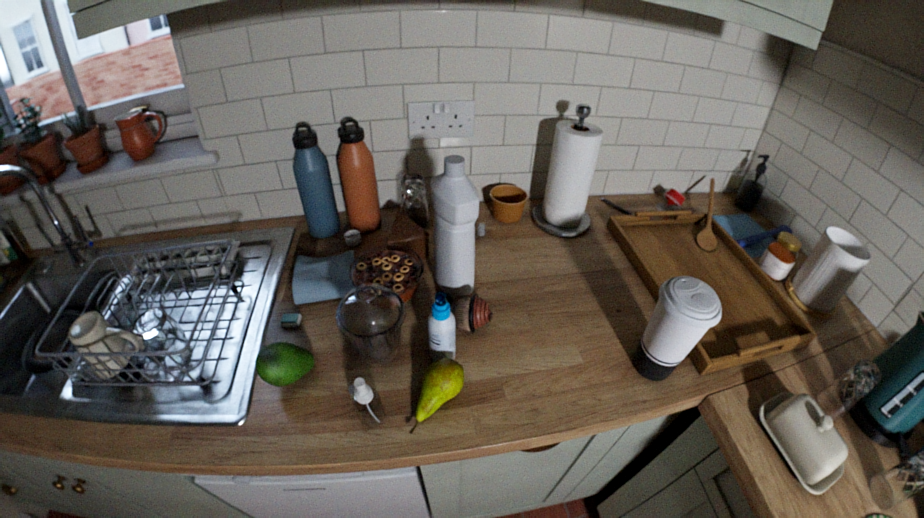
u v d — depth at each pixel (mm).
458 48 696
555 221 848
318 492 626
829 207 755
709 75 808
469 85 751
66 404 424
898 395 394
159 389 491
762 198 982
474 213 561
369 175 747
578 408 521
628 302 691
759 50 771
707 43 750
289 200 844
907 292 555
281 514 721
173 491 597
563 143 733
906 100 498
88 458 377
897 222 569
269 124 717
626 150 921
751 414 500
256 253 764
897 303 576
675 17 703
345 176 732
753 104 879
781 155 889
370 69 691
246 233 806
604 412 516
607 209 945
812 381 537
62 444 374
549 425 500
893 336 584
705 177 1026
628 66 771
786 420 442
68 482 541
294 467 435
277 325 613
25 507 719
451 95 759
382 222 860
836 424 465
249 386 512
